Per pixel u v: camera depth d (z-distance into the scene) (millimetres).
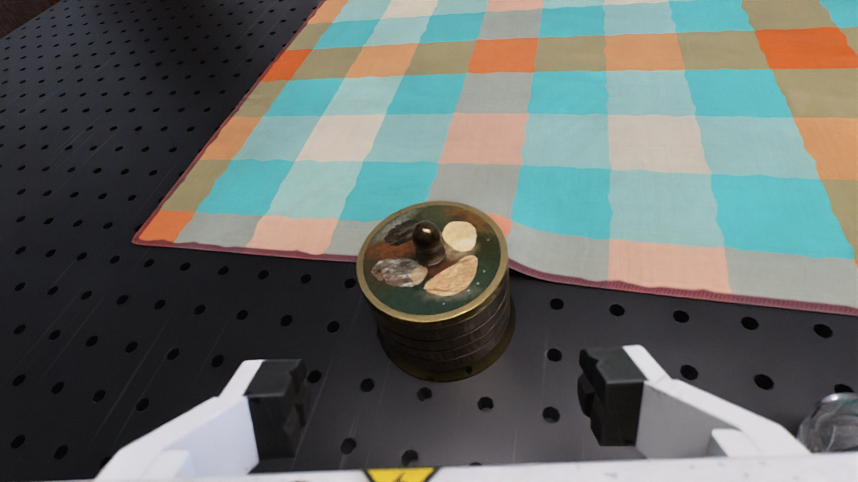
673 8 350
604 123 276
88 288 256
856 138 237
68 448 200
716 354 178
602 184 244
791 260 198
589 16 362
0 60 507
